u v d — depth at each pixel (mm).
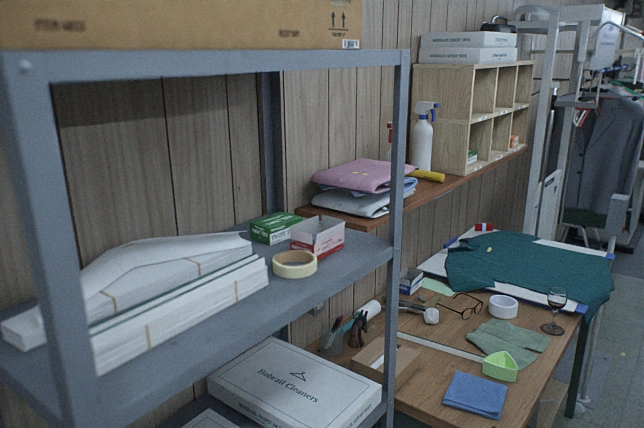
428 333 1709
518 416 1321
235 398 1223
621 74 5241
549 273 2080
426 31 1928
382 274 2010
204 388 1319
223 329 799
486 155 2024
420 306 1844
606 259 2219
